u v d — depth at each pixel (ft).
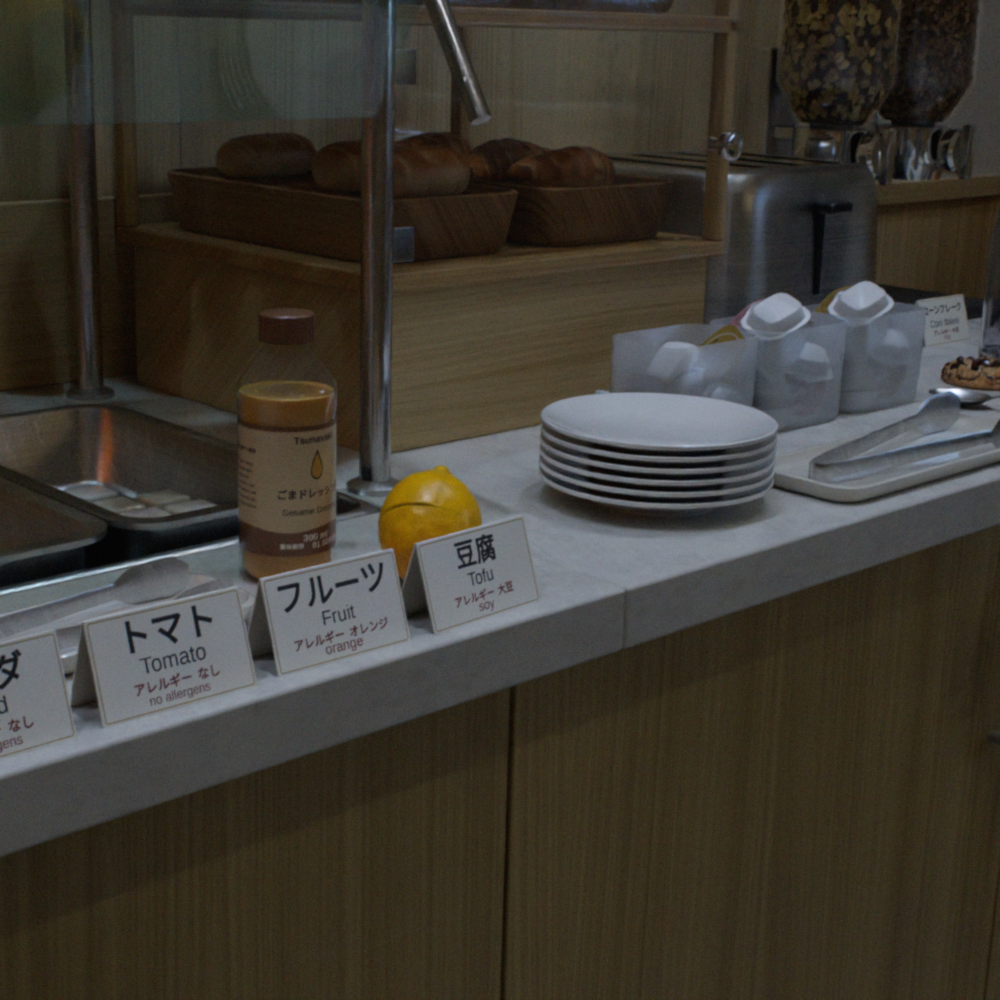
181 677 2.695
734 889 3.943
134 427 4.360
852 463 4.084
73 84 4.562
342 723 2.877
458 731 3.185
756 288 5.283
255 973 2.959
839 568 3.830
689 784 3.732
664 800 3.680
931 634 4.320
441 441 4.396
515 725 3.293
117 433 4.423
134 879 2.733
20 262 4.795
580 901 3.552
